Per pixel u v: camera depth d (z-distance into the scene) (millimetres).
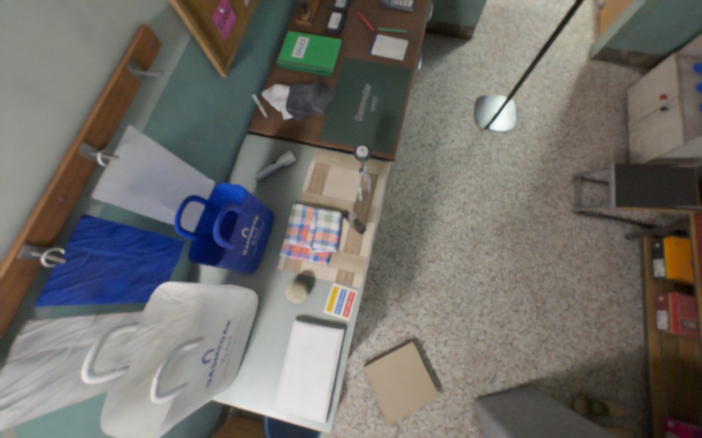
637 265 1650
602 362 1512
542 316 1584
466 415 1458
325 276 907
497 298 1617
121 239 604
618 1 1970
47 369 513
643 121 1741
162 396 516
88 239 536
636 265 1650
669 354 1410
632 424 1429
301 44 1153
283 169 1021
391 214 1774
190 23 692
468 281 1648
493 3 2252
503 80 2041
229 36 847
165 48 662
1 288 450
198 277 918
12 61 417
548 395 1474
